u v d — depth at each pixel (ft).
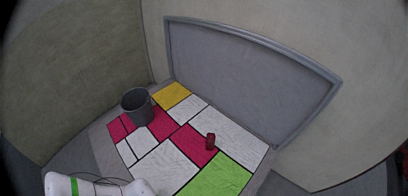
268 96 2.717
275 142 3.262
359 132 1.668
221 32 2.659
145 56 7.287
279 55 2.061
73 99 4.146
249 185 2.536
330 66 1.825
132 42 5.999
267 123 3.176
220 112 4.138
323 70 1.483
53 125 3.077
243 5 2.410
